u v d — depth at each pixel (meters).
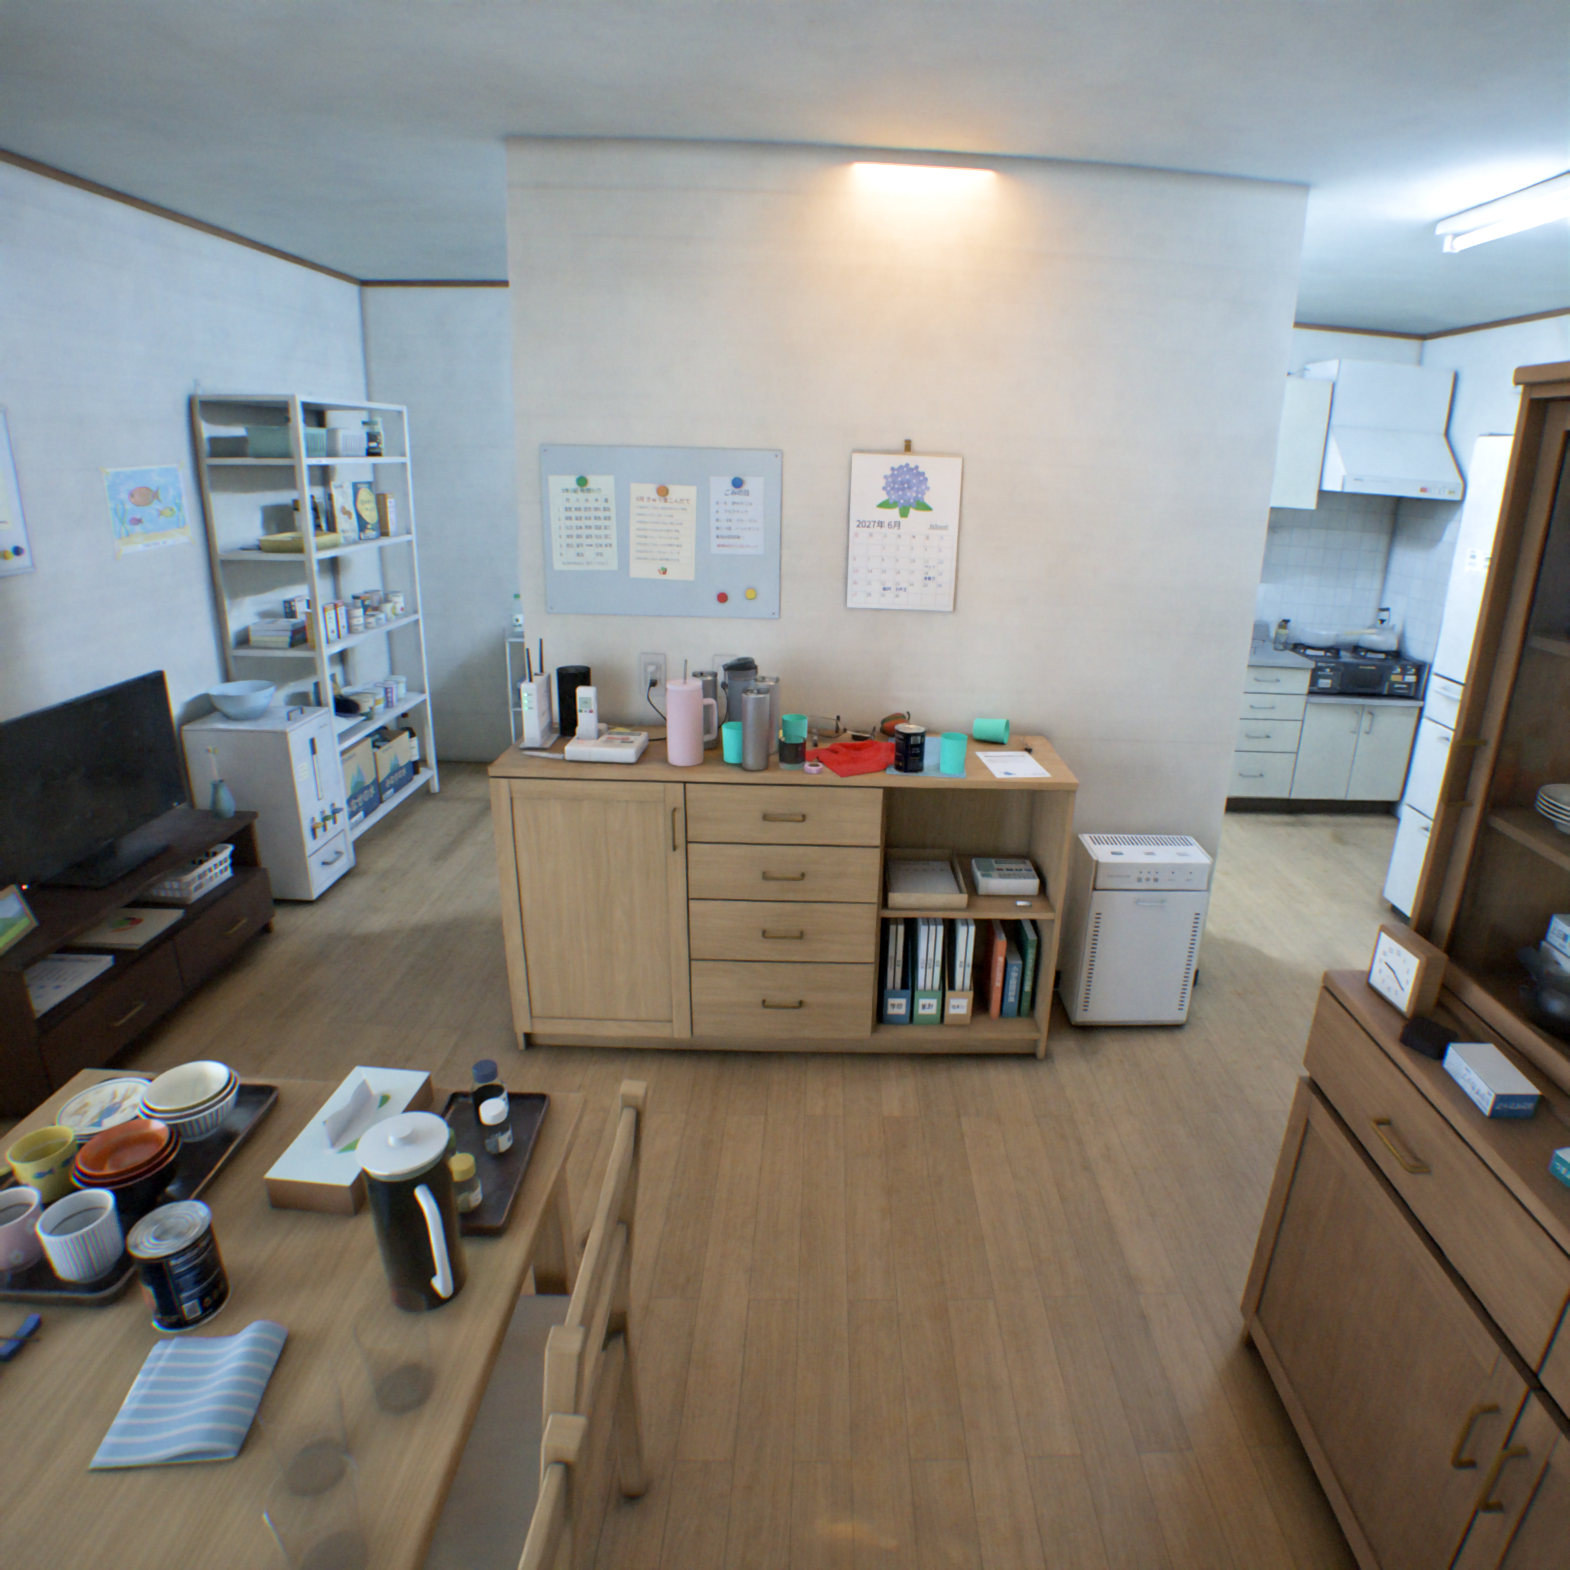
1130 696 2.924
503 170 2.680
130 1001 2.529
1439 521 4.636
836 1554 1.445
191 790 3.383
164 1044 2.624
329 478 4.255
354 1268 1.096
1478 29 1.538
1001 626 2.842
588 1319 0.989
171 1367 0.938
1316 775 4.850
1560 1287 1.018
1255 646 4.984
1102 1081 2.714
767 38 1.777
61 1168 1.139
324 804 3.584
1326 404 4.491
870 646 2.845
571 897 2.575
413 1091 1.349
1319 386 4.464
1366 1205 1.434
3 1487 0.808
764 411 2.630
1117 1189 2.289
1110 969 2.905
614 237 2.473
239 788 3.363
